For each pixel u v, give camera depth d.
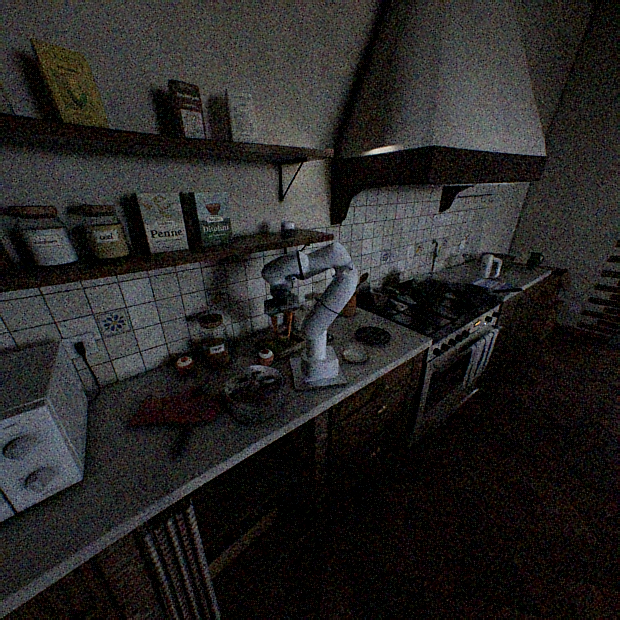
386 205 1.731
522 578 1.228
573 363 2.607
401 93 1.114
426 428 1.765
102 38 0.800
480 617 1.123
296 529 1.289
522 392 2.249
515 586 1.204
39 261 0.739
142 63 0.860
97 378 1.046
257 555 1.207
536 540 1.345
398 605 1.143
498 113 1.275
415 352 1.273
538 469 1.656
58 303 0.907
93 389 1.050
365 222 1.665
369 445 1.329
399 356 1.213
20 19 0.718
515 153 1.388
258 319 1.412
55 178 0.823
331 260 0.879
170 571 0.800
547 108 2.678
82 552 0.595
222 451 0.788
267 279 0.924
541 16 2.096
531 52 2.181
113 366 1.068
